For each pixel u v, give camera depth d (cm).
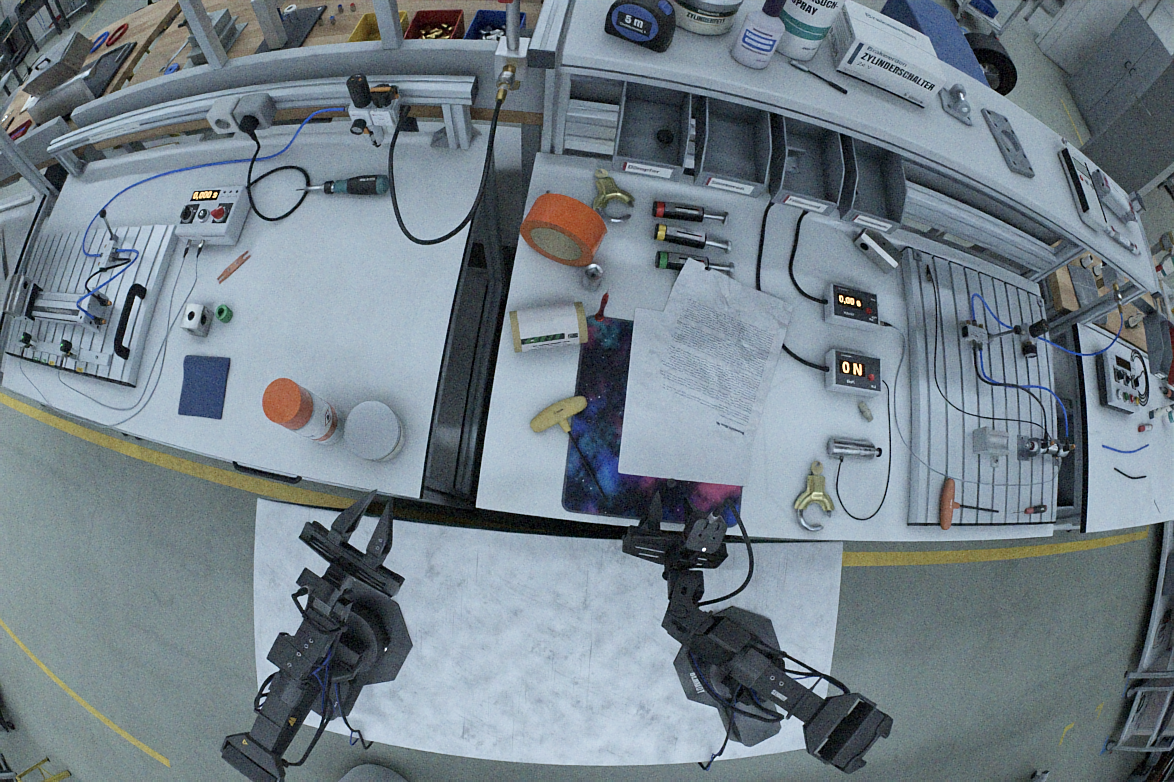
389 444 83.1
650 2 48.4
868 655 168.6
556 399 93.0
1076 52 262.8
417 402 90.8
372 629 87.4
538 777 150.9
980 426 96.2
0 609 121.6
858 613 172.0
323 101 86.1
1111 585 183.1
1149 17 109.4
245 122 81.0
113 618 142.3
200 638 148.1
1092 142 240.4
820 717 58.1
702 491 91.6
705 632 68.4
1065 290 112.9
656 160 82.6
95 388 84.0
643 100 84.8
